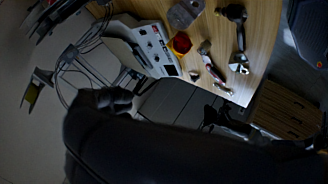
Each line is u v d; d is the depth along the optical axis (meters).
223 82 0.411
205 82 0.531
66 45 0.586
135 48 0.471
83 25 0.617
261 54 0.228
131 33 0.404
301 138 0.514
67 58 0.414
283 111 0.715
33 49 0.408
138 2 0.334
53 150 0.689
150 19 0.386
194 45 0.376
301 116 0.594
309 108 0.564
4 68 0.246
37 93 0.360
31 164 0.481
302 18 0.239
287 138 0.598
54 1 0.232
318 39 0.207
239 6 0.156
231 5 0.168
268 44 0.193
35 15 0.247
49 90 0.587
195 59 0.438
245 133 0.360
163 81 2.142
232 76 0.376
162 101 1.931
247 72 0.298
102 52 0.815
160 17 0.350
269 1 0.118
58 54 0.565
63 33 0.536
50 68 0.551
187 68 0.530
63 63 0.443
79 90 0.064
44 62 0.503
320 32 0.166
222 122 0.401
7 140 0.283
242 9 0.155
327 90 0.361
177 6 0.247
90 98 0.056
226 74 0.390
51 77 0.415
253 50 0.239
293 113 0.654
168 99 1.930
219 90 0.507
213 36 0.294
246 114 1.382
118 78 0.762
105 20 0.447
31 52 0.403
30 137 0.495
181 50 0.365
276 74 0.900
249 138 0.354
